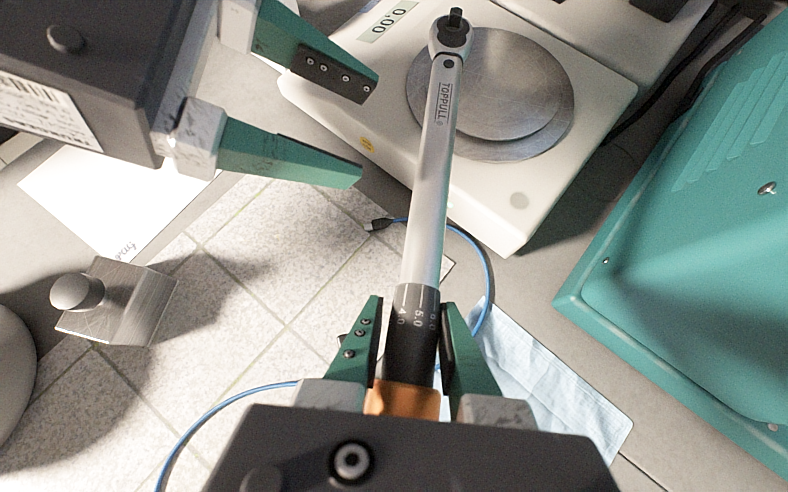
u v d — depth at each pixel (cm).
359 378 8.8
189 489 24.9
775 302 14.4
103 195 32.4
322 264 30.6
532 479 5.4
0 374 23.8
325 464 5.4
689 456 26.4
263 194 32.7
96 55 7.8
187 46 10.1
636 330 23.0
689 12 36.4
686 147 25.9
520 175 27.3
